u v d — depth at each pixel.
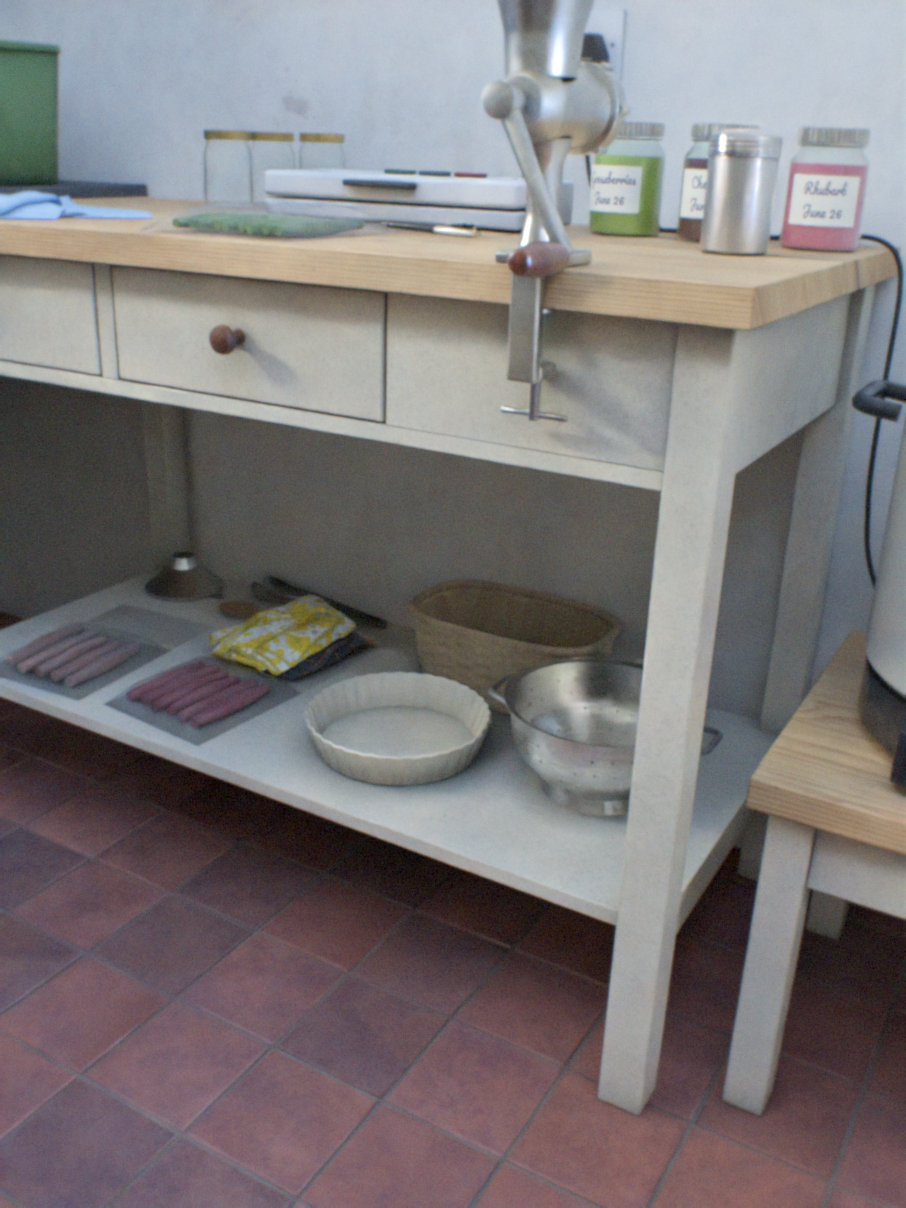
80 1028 1.325
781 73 1.349
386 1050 1.310
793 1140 1.205
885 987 1.435
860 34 1.293
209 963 1.440
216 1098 1.237
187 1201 1.111
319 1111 1.223
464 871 1.642
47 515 2.294
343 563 1.937
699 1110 1.245
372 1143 1.186
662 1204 1.126
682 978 1.442
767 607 1.574
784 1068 1.301
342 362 1.117
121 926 1.504
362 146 1.667
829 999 1.411
